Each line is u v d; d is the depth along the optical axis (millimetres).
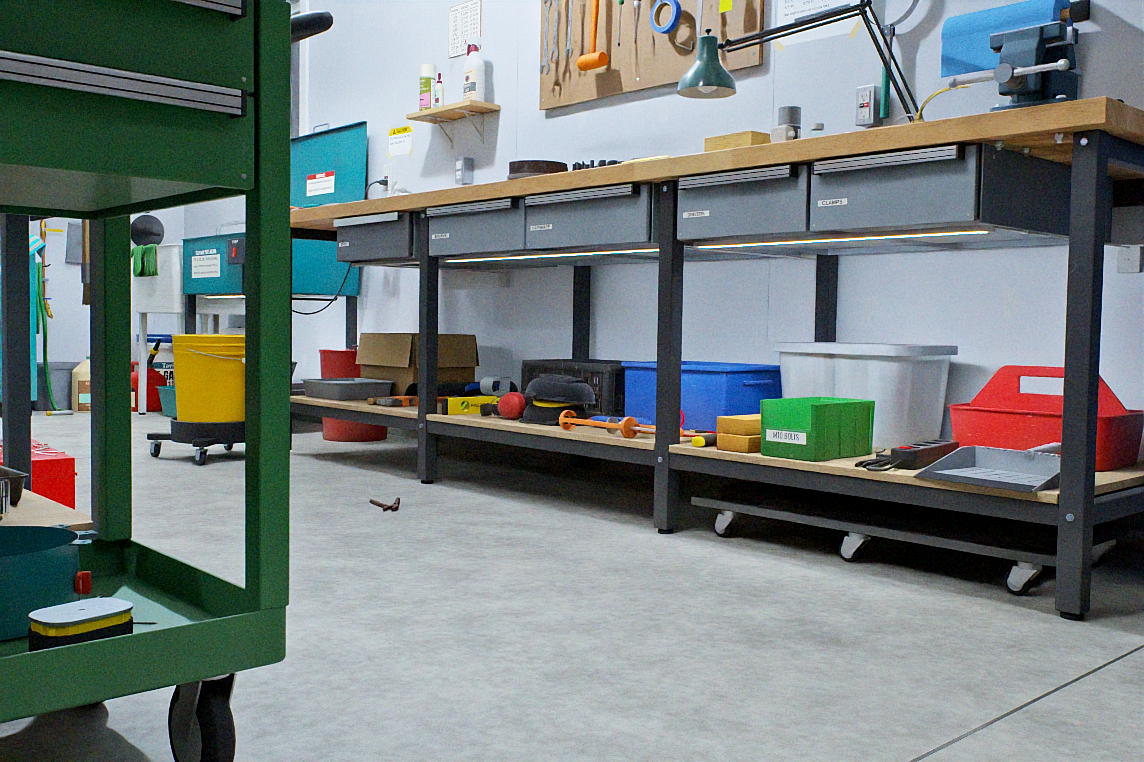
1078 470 1872
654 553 2390
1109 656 1682
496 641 1710
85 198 1240
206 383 3759
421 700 1438
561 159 3947
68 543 1299
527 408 3120
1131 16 2483
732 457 2442
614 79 3699
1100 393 2300
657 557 2349
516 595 2001
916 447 2250
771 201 2327
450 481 3423
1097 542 2120
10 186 1136
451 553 2356
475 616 1854
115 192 1175
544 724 1359
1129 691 1519
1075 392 1873
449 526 2668
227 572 2147
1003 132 1912
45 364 5620
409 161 4676
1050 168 2181
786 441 2342
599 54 3646
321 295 4895
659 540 2535
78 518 1568
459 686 1496
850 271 3052
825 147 2187
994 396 2466
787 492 2559
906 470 2187
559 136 3952
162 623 1237
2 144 921
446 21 4454
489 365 4291
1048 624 1861
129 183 1094
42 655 962
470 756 1255
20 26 926
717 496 3206
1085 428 1862
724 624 1829
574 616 1864
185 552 2324
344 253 3649
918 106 2885
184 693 1135
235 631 1086
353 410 3668
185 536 2494
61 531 1306
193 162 1034
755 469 2400
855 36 3023
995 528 2170
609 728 1349
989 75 1872
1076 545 1878
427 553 2352
